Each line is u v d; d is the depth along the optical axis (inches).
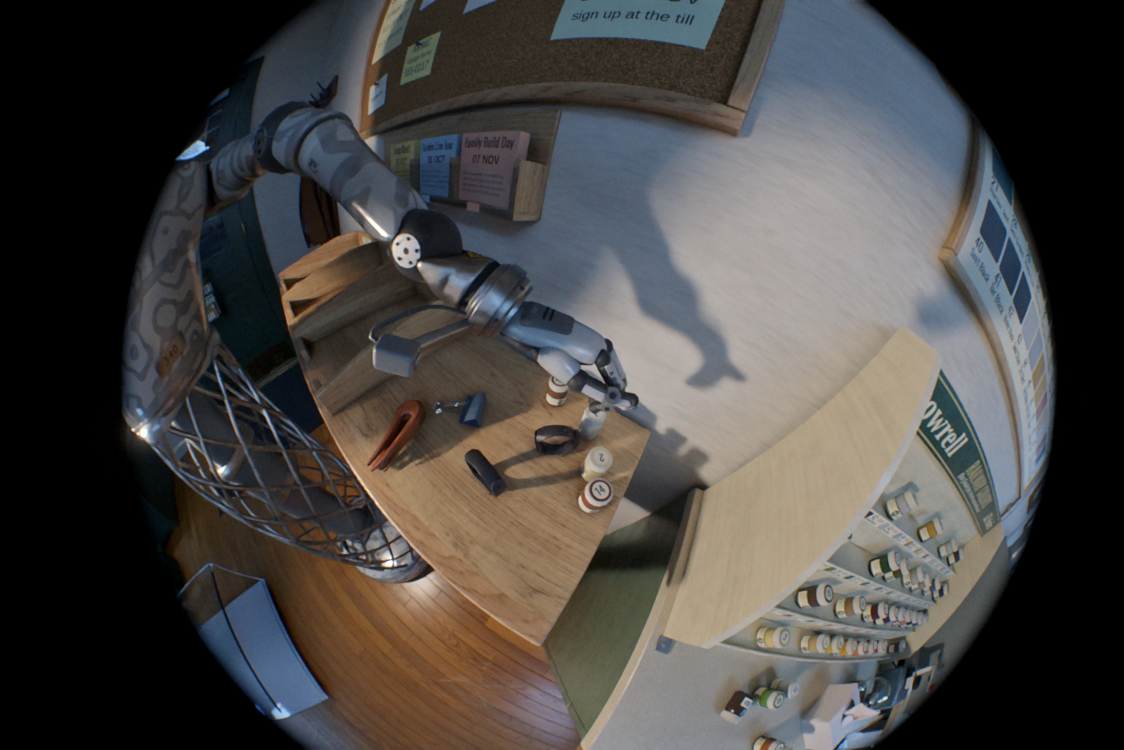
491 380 15.76
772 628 7.57
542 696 17.49
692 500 16.29
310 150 2.28
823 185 5.12
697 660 7.84
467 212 14.00
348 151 2.98
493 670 19.12
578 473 12.66
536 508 10.69
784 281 8.04
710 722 4.44
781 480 9.57
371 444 10.04
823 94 2.79
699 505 15.94
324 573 18.79
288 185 20.23
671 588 11.24
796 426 10.96
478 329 6.10
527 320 6.47
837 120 3.18
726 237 8.40
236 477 5.84
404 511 8.53
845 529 4.76
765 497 10.01
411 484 9.53
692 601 9.44
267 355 33.17
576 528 10.45
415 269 5.10
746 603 6.50
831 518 5.58
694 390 13.39
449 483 10.26
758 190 6.66
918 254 3.74
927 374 3.59
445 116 9.81
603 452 11.72
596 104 7.13
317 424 35.22
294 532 19.95
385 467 9.30
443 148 9.75
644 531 21.39
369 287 15.73
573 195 10.42
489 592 7.38
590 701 7.12
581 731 5.04
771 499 9.48
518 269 6.14
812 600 6.77
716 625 6.84
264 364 32.82
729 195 7.36
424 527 8.40
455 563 7.81
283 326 35.52
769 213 6.95
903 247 4.13
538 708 15.75
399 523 8.07
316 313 12.15
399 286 18.52
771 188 6.35
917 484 6.24
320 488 16.00
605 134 7.94
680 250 9.70
